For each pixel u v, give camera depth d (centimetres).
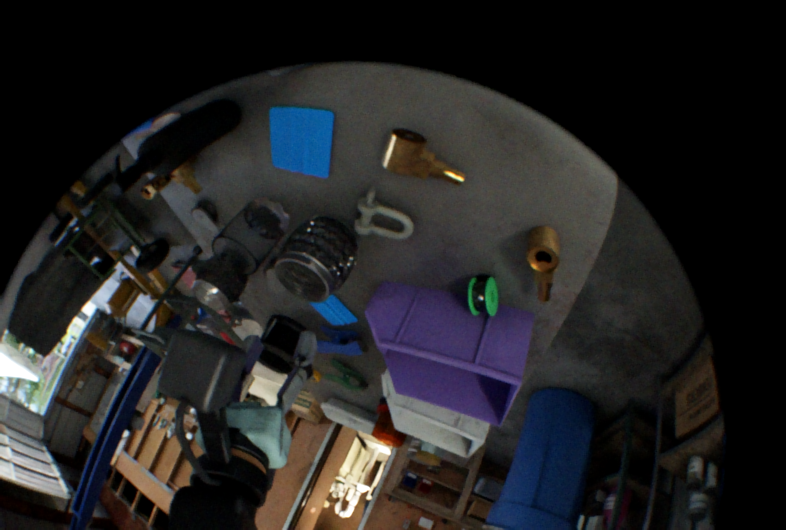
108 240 168.6
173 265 211.2
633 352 102.7
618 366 117.8
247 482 14.9
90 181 98.0
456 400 48.2
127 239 154.0
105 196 128.1
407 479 373.2
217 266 47.2
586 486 149.8
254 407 17.6
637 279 69.2
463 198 24.2
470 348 35.6
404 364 53.1
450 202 25.5
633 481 118.2
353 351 62.1
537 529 139.1
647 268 60.1
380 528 376.1
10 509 243.7
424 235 31.7
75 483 487.9
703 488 61.7
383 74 10.9
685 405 73.9
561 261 24.8
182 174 27.2
